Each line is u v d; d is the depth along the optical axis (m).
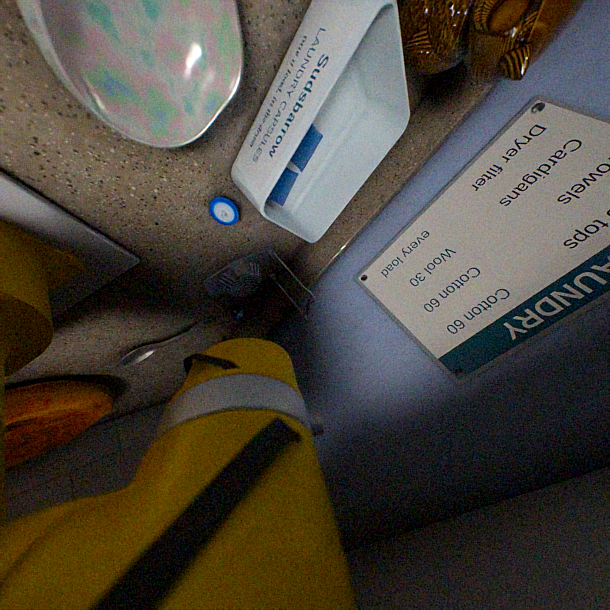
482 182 0.268
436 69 0.199
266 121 0.185
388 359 0.325
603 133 0.217
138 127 0.146
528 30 0.139
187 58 0.144
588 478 0.210
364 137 0.247
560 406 0.229
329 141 0.258
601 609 0.141
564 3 0.132
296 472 0.067
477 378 0.267
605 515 0.179
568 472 0.224
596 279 0.216
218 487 0.056
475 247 0.269
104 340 0.293
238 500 0.053
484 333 0.262
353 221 0.344
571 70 0.233
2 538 0.052
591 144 0.221
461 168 0.284
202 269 0.298
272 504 0.055
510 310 0.250
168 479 0.060
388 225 0.333
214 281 0.325
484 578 0.197
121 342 0.314
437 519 0.284
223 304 0.389
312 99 0.157
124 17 0.121
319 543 0.053
